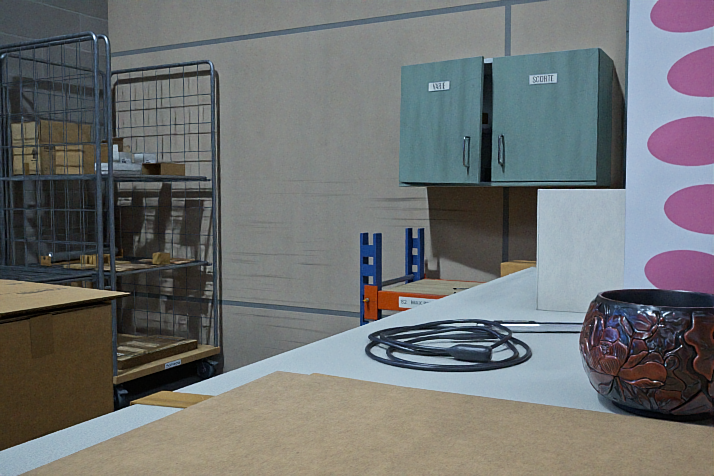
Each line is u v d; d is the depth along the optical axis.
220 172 3.804
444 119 2.794
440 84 2.798
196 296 3.932
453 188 3.168
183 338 3.770
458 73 2.741
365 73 3.351
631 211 0.465
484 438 0.320
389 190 3.322
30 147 3.453
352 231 3.430
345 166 3.430
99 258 3.107
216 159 3.813
